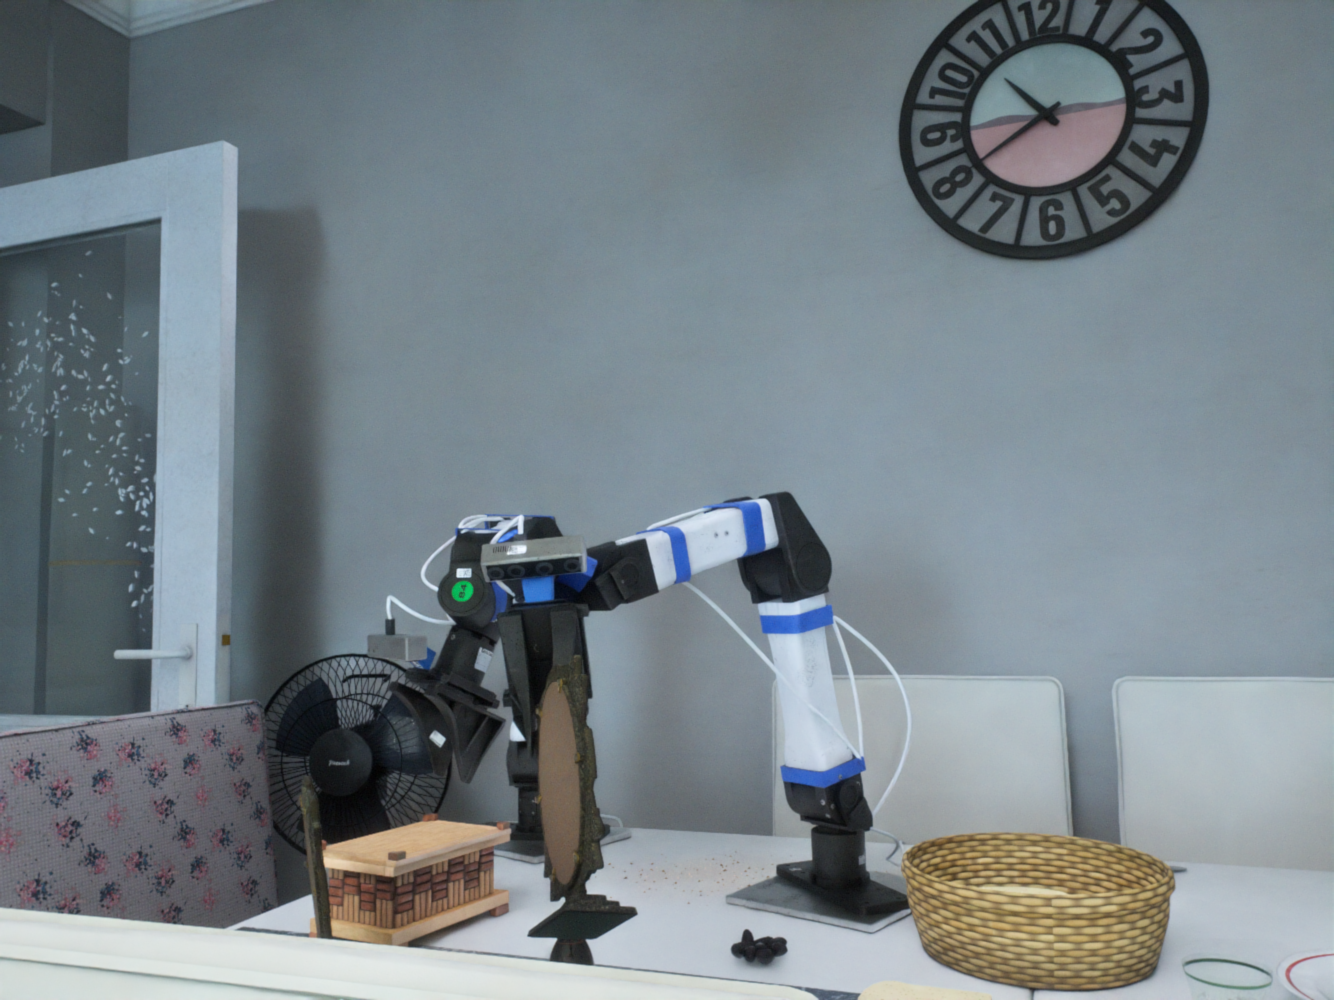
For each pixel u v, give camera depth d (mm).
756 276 2073
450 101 2366
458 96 2359
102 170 2230
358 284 2416
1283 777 1574
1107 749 1781
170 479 2095
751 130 2102
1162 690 1661
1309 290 1730
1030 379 1874
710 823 2017
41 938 485
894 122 1999
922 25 1996
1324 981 918
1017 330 1888
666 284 2141
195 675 2027
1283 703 1594
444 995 403
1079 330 1851
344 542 2372
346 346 2414
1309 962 945
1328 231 1728
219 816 1553
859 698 1819
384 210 2406
